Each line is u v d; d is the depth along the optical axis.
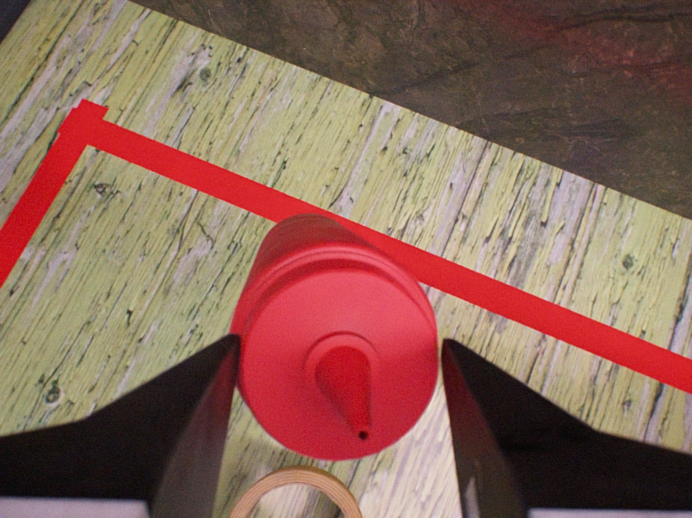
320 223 0.213
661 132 0.415
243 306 0.141
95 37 0.540
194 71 0.532
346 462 0.442
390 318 0.129
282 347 0.128
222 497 0.434
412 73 0.473
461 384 0.109
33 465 0.077
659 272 0.486
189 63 0.534
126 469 0.077
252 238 0.489
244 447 0.443
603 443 0.085
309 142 0.514
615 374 0.463
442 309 0.475
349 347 0.125
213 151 0.510
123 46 0.538
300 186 0.502
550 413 0.094
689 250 0.492
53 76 0.528
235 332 0.142
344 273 0.127
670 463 0.080
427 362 0.132
